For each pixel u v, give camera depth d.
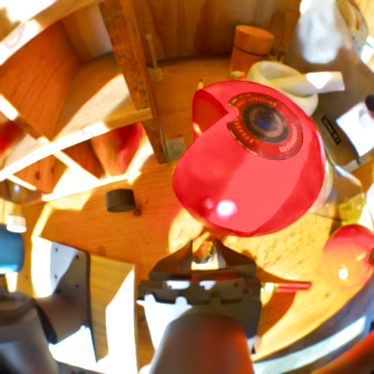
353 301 0.616
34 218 0.196
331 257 0.118
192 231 0.187
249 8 0.217
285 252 0.168
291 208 0.084
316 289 0.140
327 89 0.133
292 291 0.145
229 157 0.090
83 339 0.105
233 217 0.092
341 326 0.529
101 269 0.157
